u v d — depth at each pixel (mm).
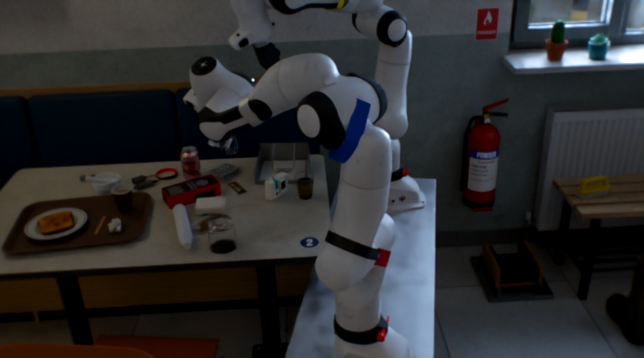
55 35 2618
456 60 2760
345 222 1337
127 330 2685
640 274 2406
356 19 2007
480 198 2879
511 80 2815
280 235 1947
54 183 2308
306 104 1251
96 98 2696
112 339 1976
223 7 2605
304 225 1995
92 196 2168
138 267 1824
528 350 2509
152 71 2707
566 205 2873
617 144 2862
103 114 2722
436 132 2907
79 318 2290
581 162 2893
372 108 1313
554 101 2871
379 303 1477
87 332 2336
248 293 2709
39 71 2680
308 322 1716
